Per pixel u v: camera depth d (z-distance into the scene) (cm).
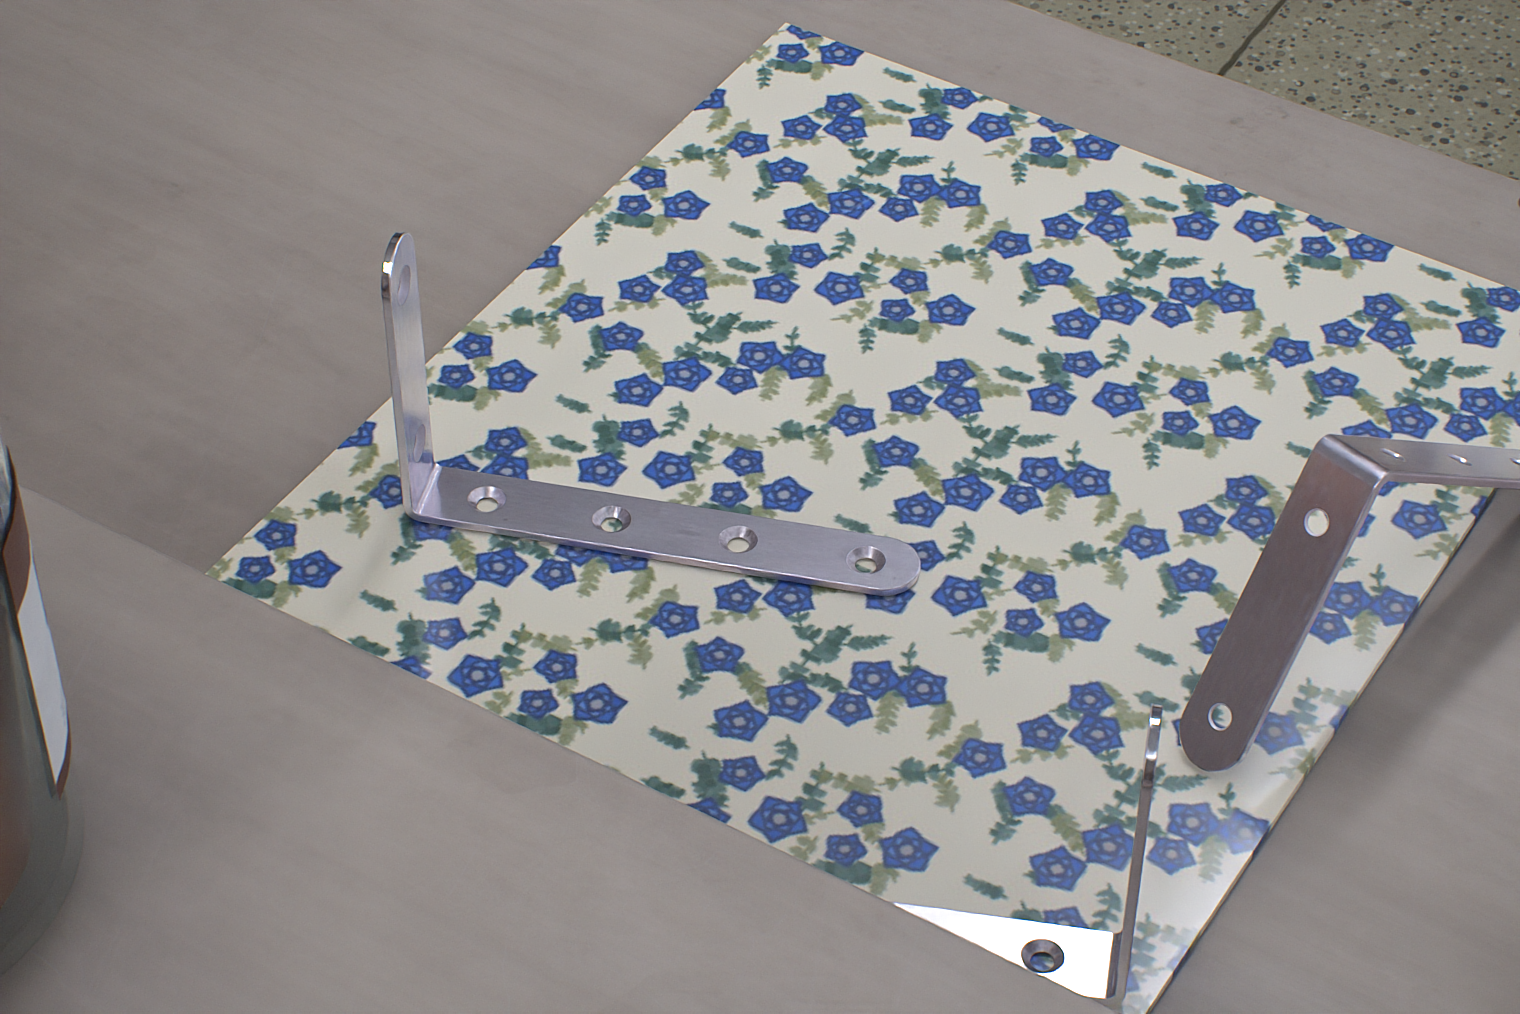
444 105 90.3
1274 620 70.9
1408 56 220.2
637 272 84.7
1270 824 71.1
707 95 90.6
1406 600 76.1
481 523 77.5
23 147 88.8
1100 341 82.7
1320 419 80.6
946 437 80.1
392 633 75.2
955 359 82.2
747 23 93.1
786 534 77.2
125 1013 50.3
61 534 57.9
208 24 93.0
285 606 75.8
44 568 57.3
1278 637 70.8
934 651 74.8
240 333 83.2
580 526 77.4
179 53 92.0
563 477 79.0
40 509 58.4
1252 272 84.8
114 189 87.5
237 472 79.5
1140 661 74.6
